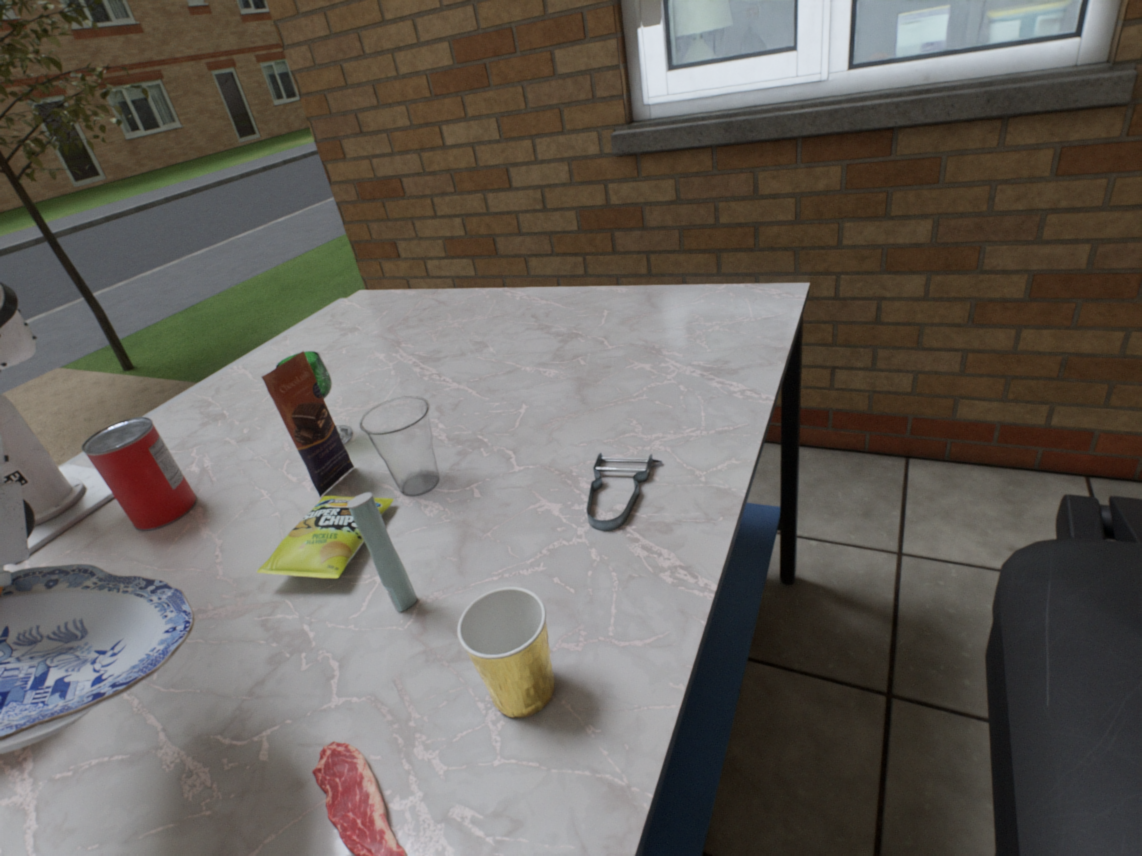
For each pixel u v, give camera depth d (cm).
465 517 83.6
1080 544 48.5
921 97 150.2
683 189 188.9
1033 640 42.9
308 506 92.2
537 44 184.8
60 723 42.9
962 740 127.7
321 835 51.7
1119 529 51.5
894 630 151.7
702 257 197.5
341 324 157.1
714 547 71.2
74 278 376.3
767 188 178.7
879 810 120.0
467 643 56.0
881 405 198.0
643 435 92.6
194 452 112.8
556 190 206.6
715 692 120.3
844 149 165.6
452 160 217.2
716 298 130.3
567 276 222.4
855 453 209.3
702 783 106.7
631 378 107.8
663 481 82.8
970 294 170.9
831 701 139.3
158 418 128.1
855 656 147.4
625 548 73.6
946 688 137.3
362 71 213.9
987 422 187.2
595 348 120.2
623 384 106.5
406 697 61.5
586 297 143.6
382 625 70.0
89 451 88.0
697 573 68.4
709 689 121.0
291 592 77.2
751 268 192.7
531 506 83.2
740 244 190.3
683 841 99.8
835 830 118.2
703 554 70.6
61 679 49.6
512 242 224.3
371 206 243.0
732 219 187.4
